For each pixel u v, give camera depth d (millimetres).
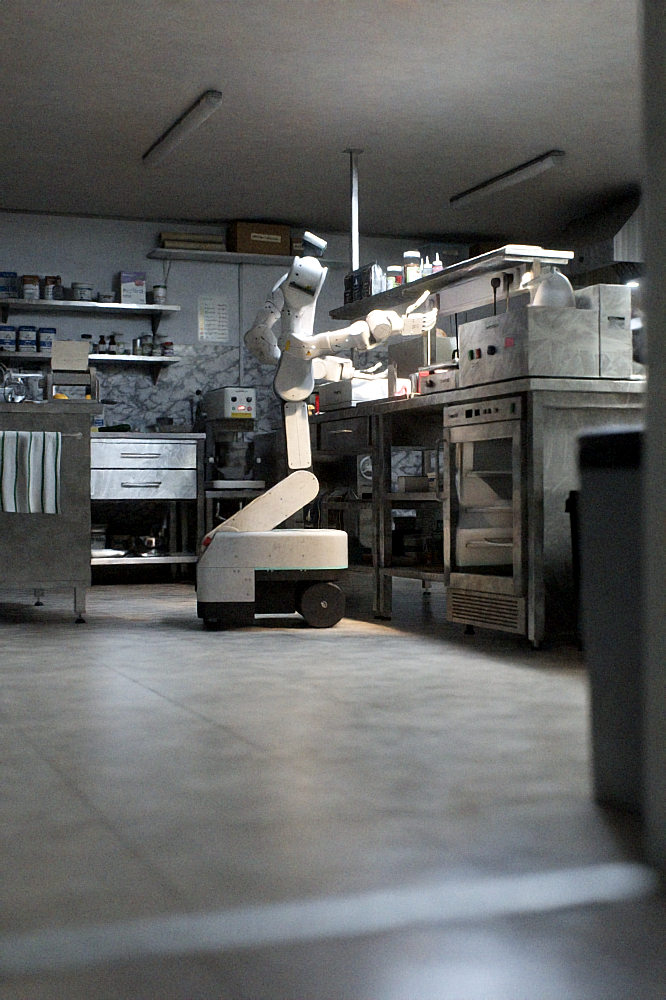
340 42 5496
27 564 5616
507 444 5253
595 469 2262
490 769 2589
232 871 1886
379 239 9480
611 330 4729
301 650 4654
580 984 1438
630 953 1537
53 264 8685
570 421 4711
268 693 3625
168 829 2129
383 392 6142
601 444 2246
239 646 4792
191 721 3170
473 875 1860
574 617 4714
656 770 1892
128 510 8849
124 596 7325
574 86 6097
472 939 1589
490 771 2570
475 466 5204
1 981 1456
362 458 8728
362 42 5497
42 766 2640
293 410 5620
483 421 4896
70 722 3162
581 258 8121
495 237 9625
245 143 7050
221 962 1514
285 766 2630
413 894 1761
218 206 8563
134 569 8859
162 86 6068
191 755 2748
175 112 6478
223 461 8507
